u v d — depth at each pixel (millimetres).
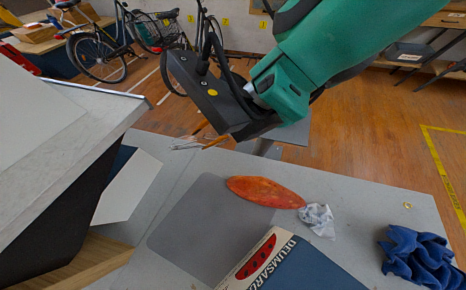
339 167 1348
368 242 340
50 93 157
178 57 148
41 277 183
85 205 209
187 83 150
